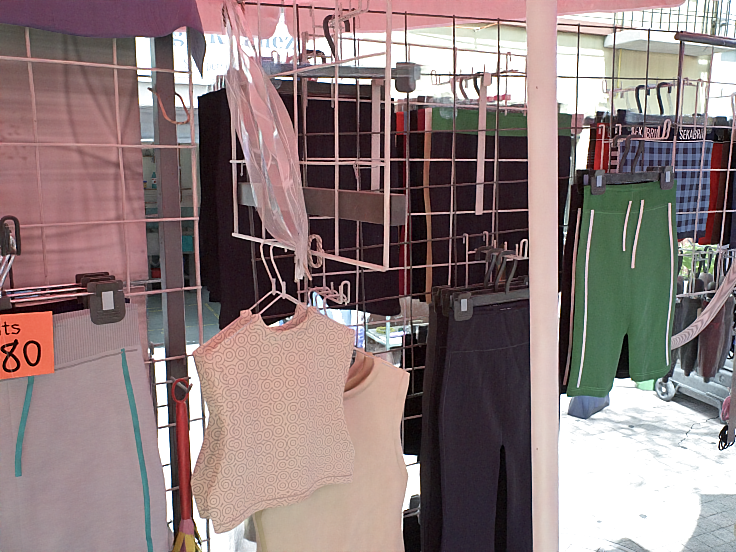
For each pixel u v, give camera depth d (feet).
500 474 4.352
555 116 1.915
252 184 3.295
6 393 2.400
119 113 3.001
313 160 3.788
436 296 4.021
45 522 2.551
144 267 3.170
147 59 16.808
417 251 4.521
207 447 3.091
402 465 3.847
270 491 3.175
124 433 2.678
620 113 4.969
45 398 2.479
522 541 4.371
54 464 2.542
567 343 4.583
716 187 5.746
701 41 4.784
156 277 29.239
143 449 2.725
